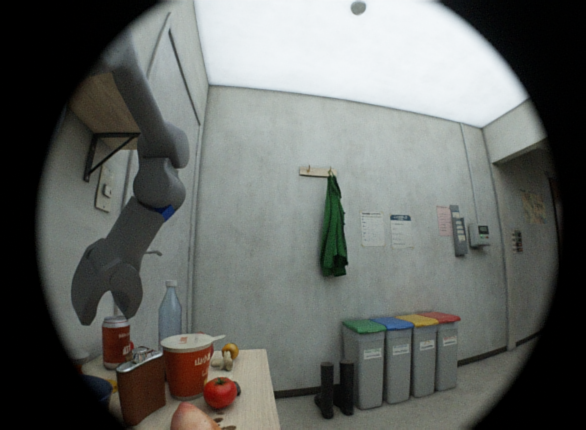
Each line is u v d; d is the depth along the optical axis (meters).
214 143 1.798
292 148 1.920
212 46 1.498
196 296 1.594
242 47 1.527
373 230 1.940
